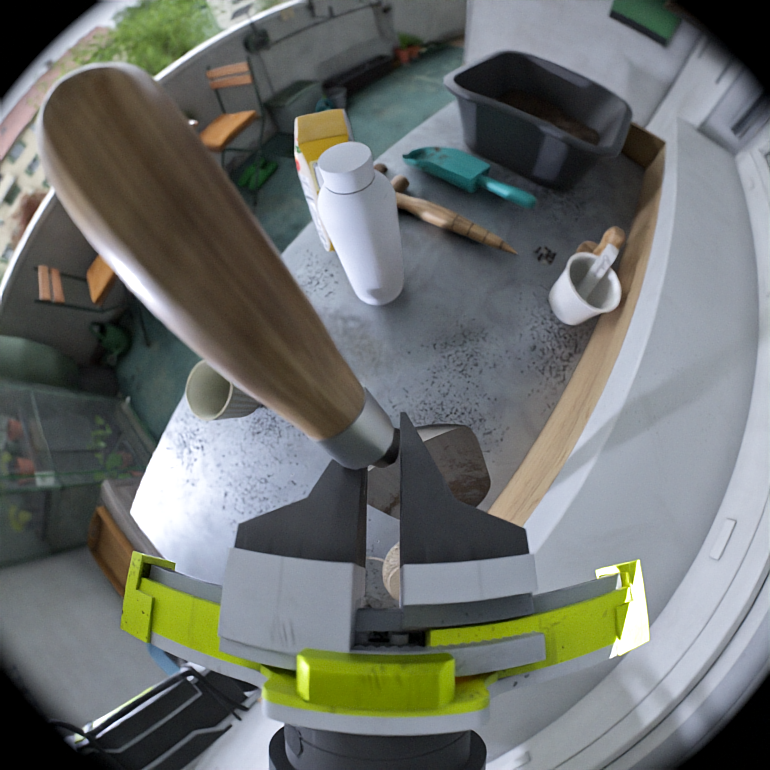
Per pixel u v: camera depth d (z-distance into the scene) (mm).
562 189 376
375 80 1635
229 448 375
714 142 187
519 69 338
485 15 529
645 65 347
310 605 59
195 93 896
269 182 1501
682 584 120
